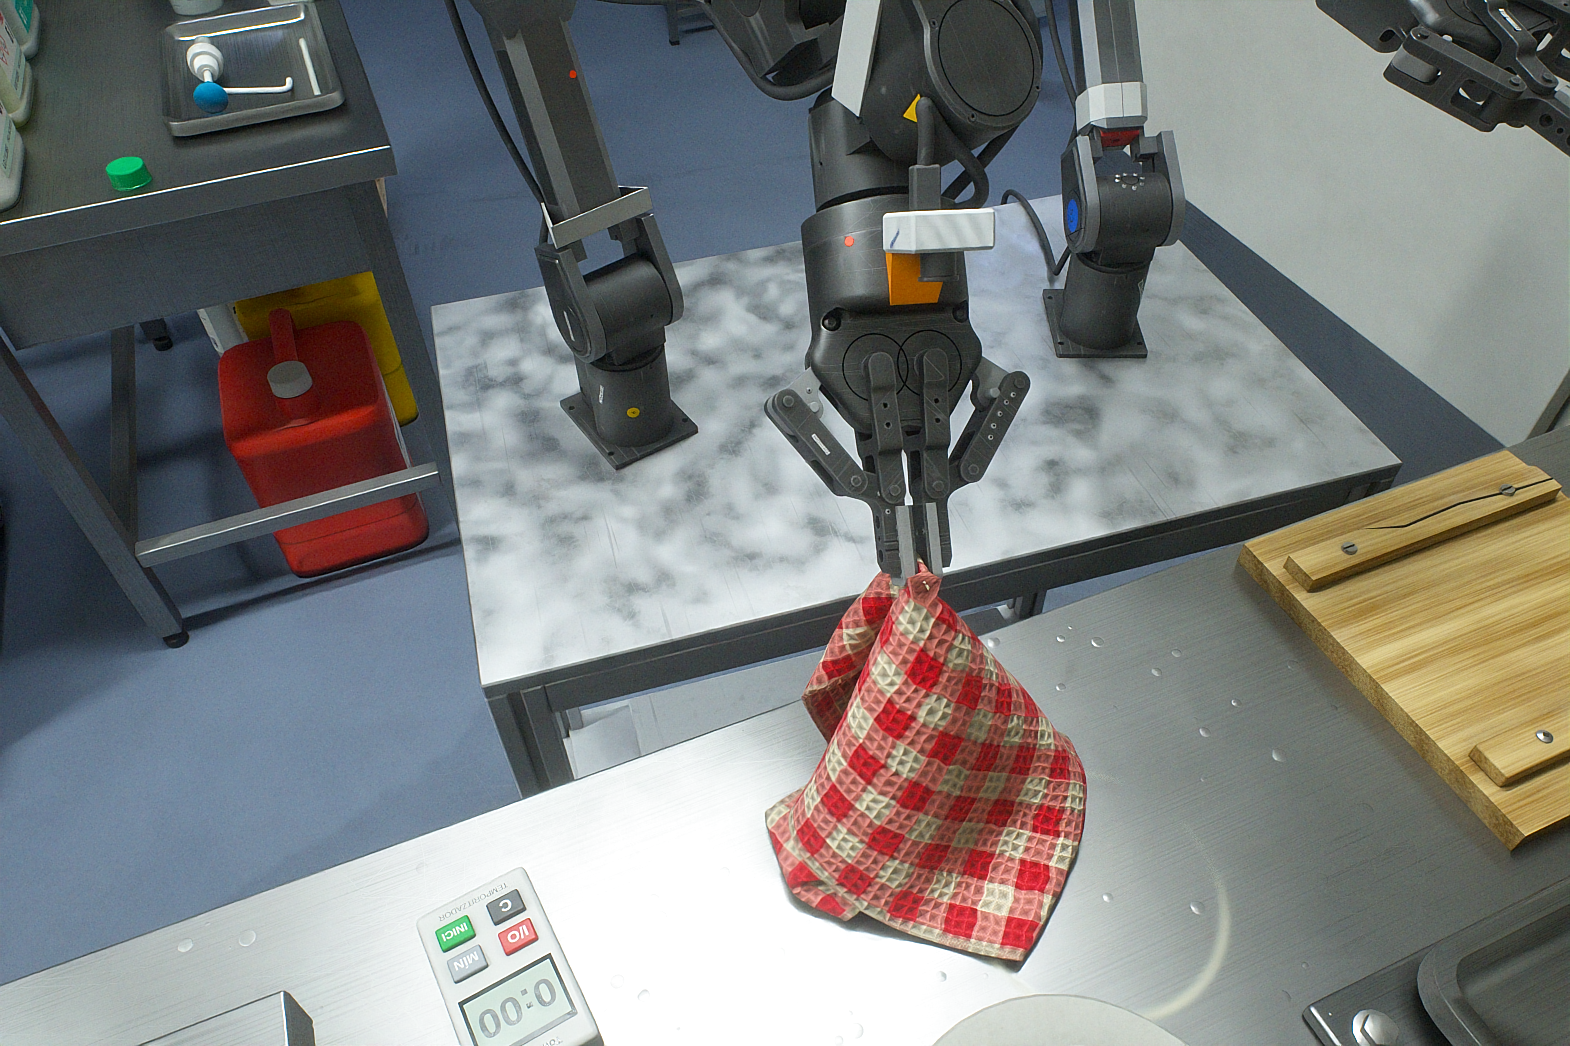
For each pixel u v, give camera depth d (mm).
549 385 973
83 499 1580
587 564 827
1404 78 552
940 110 443
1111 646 732
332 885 625
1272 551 763
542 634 782
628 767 674
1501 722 666
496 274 2568
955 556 827
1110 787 660
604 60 3348
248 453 1716
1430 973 543
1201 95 2036
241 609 1885
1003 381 528
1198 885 617
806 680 1459
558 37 739
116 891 1538
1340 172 1795
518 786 847
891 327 513
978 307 1043
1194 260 1091
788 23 480
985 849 603
